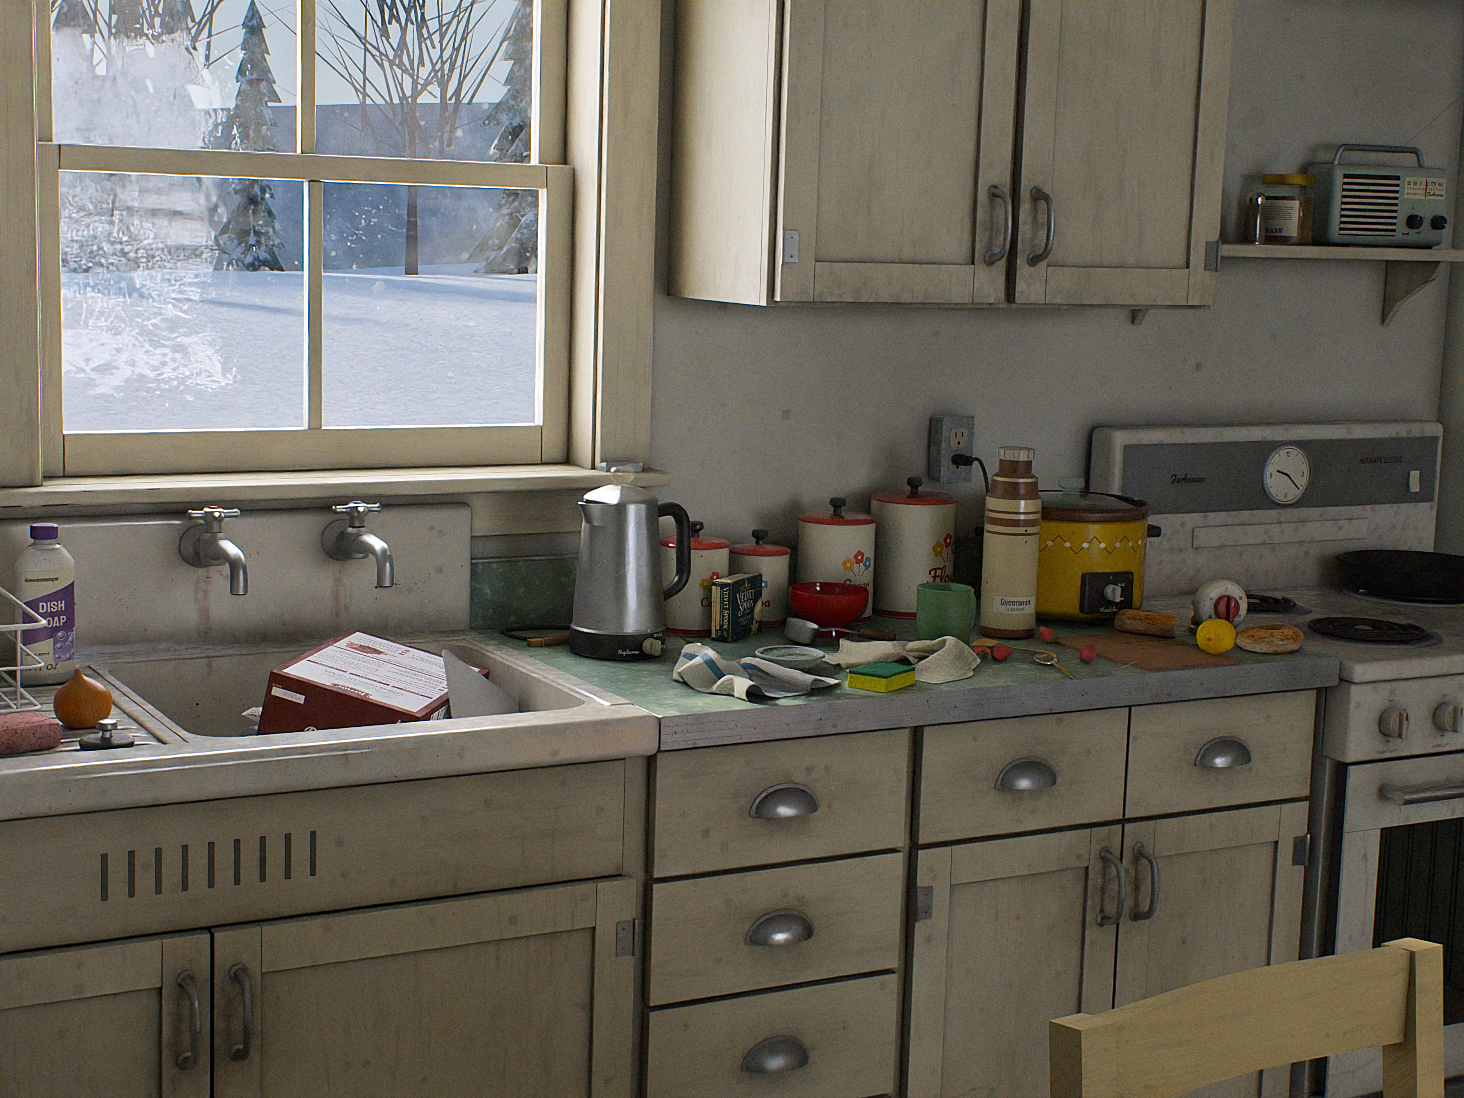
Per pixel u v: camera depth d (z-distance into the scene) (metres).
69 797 2.451
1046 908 3.193
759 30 3.151
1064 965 3.224
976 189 3.292
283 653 3.114
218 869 2.605
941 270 3.278
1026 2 3.293
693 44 3.320
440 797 2.727
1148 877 3.266
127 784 2.479
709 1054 2.945
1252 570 3.971
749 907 2.942
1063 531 3.490
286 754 2.564
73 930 2.534
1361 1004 1.842
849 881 3.013
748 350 3.512
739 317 3.496
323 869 2.668
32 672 2.879
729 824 2.909
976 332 3.714
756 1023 2.973
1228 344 3.976
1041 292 3.369
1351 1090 3.444
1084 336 3.821
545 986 2.822
